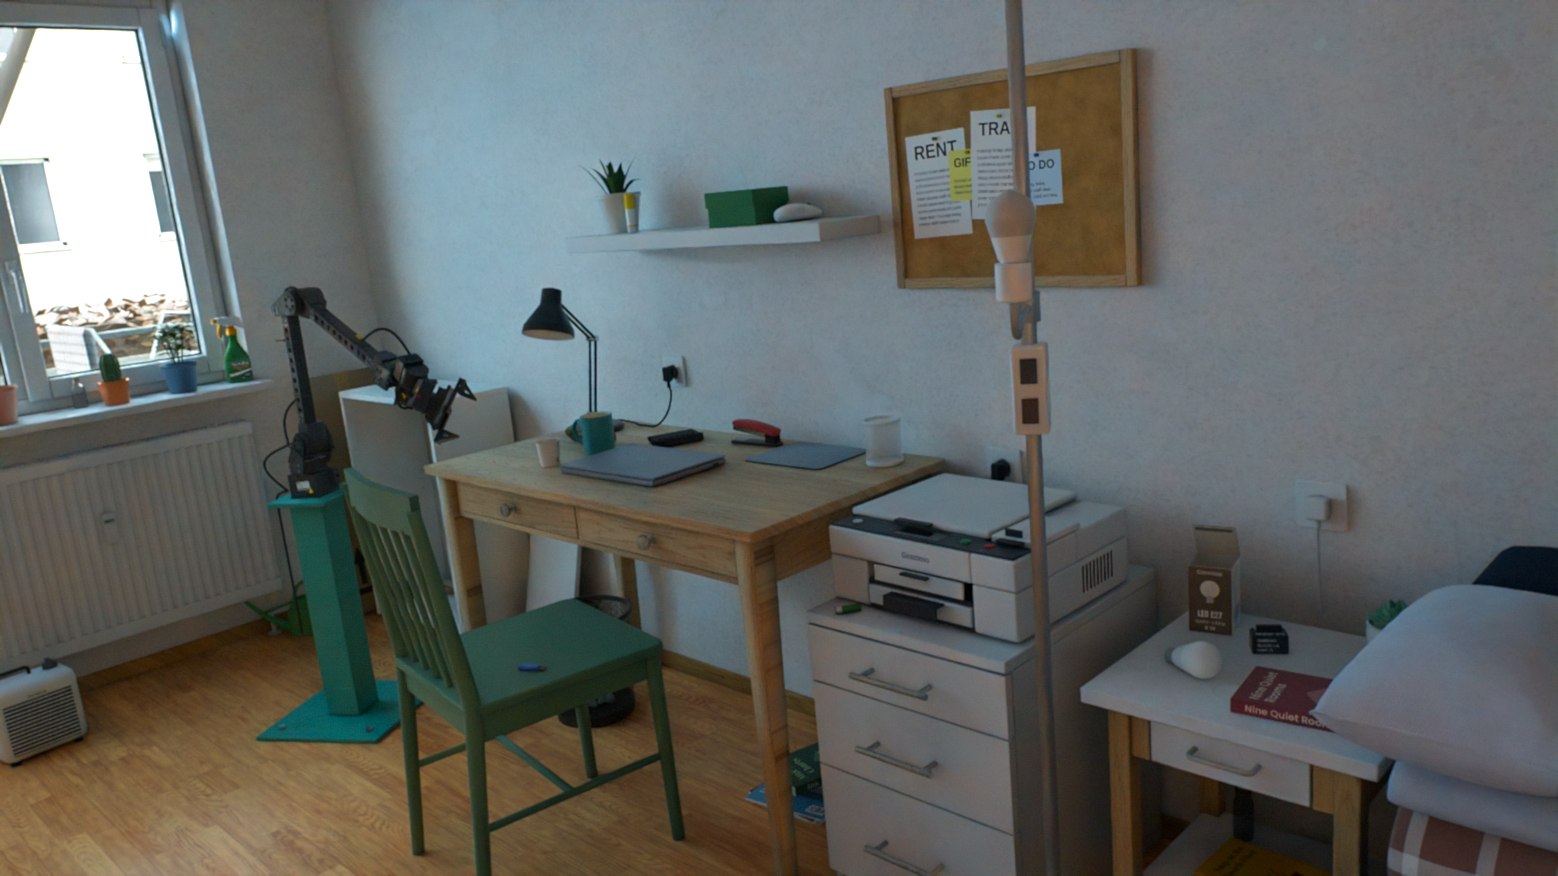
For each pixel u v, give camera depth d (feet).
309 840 8.577
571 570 11.547
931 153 7.712
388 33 12.297
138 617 11.929
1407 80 5.703
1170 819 7.533
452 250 12.337
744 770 9.012
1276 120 6.175
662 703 7.880
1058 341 7.399
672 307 9.999
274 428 13.113
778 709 7.251
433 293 12.814
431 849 8.298
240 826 8.876
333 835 8.616
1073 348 7.333
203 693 11.564
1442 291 5.795
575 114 10.364
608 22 9.782
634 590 10.993
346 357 13.654
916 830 6.756
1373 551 6.305
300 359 9.975
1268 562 6.736
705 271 9.603
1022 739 6.212
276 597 13.288
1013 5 4.733
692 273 9.722
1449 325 5.806
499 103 11.149
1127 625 6.987
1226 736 5.423
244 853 8.480
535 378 11.746
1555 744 3.941
